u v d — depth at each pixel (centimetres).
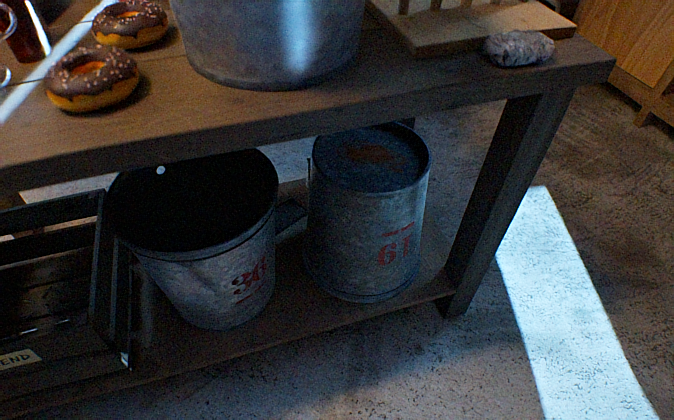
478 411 90.7
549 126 63.0
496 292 111.7
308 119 46.3
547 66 52.2
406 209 76.4
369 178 75.6
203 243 100.0
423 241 104.8
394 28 56.6
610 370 96.1
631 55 159.8
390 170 77.1
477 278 94.2
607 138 159.1
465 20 57.3
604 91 183.4
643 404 90.7
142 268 99.5
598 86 186.4
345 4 44.5
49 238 94.9
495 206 74.6
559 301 109.6
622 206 133.6
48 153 40.4
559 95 58.7
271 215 73.5
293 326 88.8
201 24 43.8
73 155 40.9
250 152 81.0
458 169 146.5
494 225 79.4
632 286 112.3
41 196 137.9
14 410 76.5
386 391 93.9
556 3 185.1
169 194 86.7
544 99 58.4
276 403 92.2
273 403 92.2
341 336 103.0
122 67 45.0
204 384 95.2
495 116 168.9
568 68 52.8
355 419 89.9
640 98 160.7
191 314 82.4
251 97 47.3
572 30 57.3
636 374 95.3
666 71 148.8
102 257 80.0
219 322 84.5
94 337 69.4
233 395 93.5
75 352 70.9
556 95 58.6
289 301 93.0
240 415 90.5
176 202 88.9
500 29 55.3
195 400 92.7
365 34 58.5
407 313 107.3
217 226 98.5
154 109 45.6
